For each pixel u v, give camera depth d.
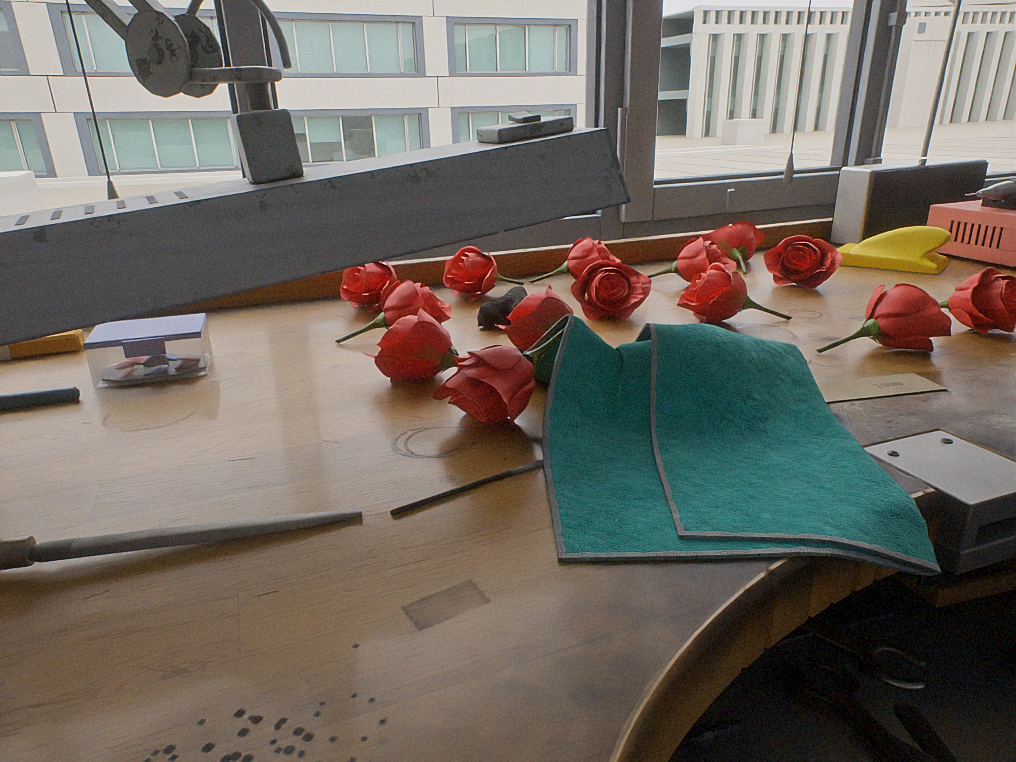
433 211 0.448
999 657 0.609
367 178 0.434
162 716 0.264
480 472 0.431
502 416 0.473
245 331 0.722
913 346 0.606
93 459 0.461
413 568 0.342
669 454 0.436
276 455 0.459
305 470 0.439
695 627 0.299
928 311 0.592
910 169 1.010
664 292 0.832
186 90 0.461
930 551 0.363
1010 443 0.452
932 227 0.890
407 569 0.342
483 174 0.464
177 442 0.481
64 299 0.365
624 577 0.332
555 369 0.483
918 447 0.448
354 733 0.254
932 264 0.876
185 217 0.392
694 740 0.520
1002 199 0.915
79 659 0.293
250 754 0.247
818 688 0.566
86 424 0.513
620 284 0.725
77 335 0.669
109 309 0.373
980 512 0.390
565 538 0.358
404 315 0.659
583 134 0.498
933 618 0.653
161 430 0.500
